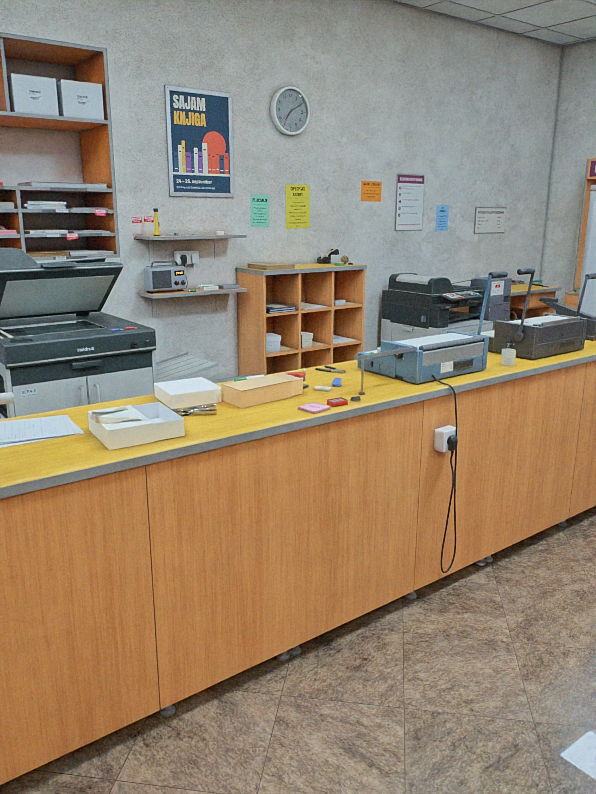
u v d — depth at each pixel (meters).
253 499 2.052
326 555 2.299
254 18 4.167
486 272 6.059
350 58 4.667
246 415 2.135
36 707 1.756
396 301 5.104
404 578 2.589
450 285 4.914
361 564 2.419
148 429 1.864
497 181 5.887
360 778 1.851
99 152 3.929
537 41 5.819
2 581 1.630
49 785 1.825
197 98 4.045
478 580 2.854
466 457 2.668
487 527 2.864
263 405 2.247
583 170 6.059
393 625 2.540
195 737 1.994
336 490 2.262
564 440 3.100
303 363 4.959
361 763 1.901
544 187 6.314
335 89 4.646
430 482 2.562
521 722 2.057
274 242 4.606
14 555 1.634
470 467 2.698
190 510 1.919
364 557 2.421
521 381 2.789
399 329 5.124
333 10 4.502
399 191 5.198
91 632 1.808
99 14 3.615
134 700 1.940
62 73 4.010
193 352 4.402
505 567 2.960
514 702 2.141
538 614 2.613
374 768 1.884
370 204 5.057
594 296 3.788
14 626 1.672
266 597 2.170
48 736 1.795
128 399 2.313
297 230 4.701
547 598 2.722
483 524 2.841
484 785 1.829
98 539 1.762
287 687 2.205
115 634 1.855
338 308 4.652
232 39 4.108
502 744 1.971
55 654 1.757
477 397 2.629
